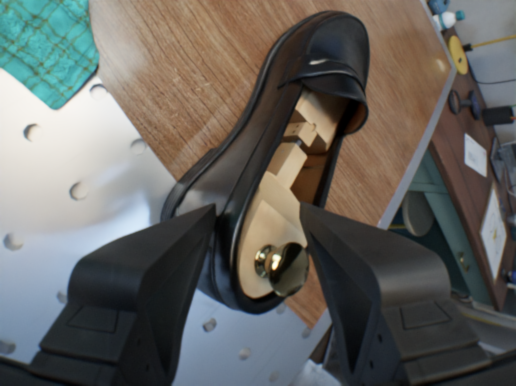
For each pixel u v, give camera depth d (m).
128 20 0.201
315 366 1.174
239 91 0.243
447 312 0.051
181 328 0.079
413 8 0.475
